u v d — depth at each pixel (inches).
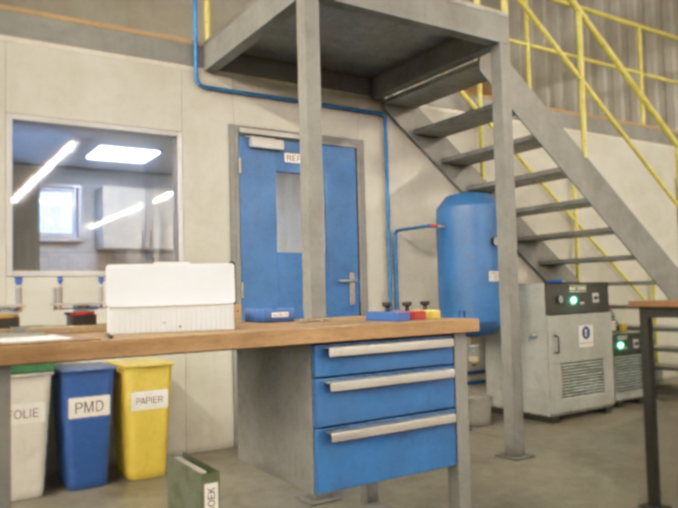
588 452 154.93
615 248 257.12
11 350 54.64
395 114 199.86
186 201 166.19
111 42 158.35
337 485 71.95
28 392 129.31
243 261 173.07
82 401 134.64
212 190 170.03
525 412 195.16
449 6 147.28
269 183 178.29
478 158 202.87
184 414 163.10
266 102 179.61
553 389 188.11
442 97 192.77
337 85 192.19
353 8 134.81
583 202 189.72
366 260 193.84
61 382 133.73
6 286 143.67
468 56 164.39
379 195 198.16
